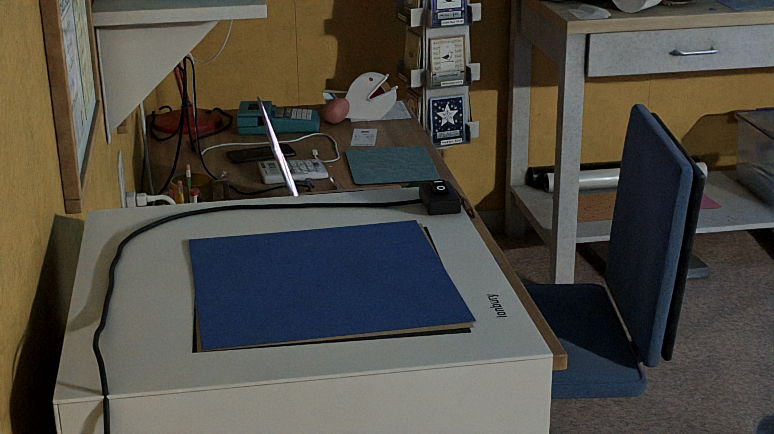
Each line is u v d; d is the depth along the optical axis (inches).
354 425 32.17
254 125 113.08
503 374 32.34
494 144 160.24
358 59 152.64
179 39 67.20
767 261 154.70
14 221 34.08
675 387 125.38
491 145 160.23
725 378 126.98
